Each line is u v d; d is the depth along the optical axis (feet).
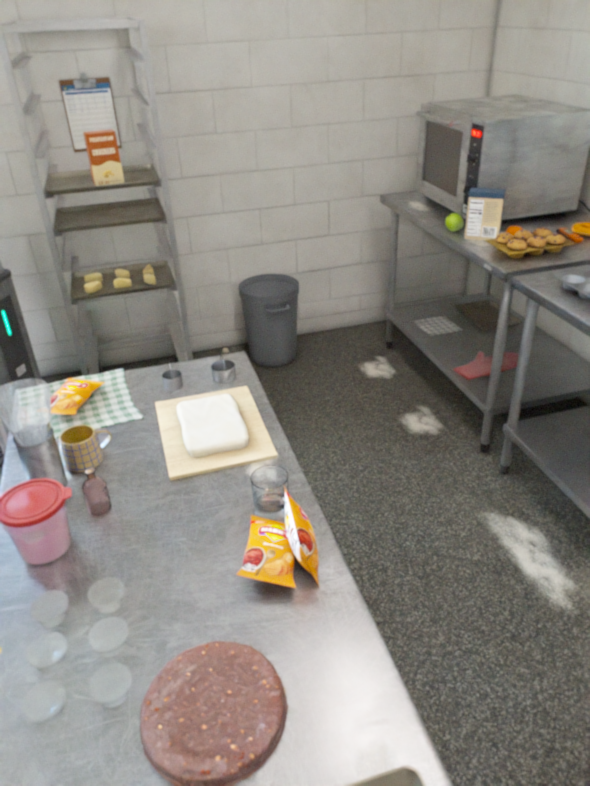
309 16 10.244
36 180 8.223
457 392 11.034
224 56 10.182
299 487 4.742
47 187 8.628
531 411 10.463
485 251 8.489
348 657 3.515
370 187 11.986
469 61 11.336
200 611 3.813
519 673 6.485
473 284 13.417
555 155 9.008
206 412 5.437
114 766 3.062
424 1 10.626
